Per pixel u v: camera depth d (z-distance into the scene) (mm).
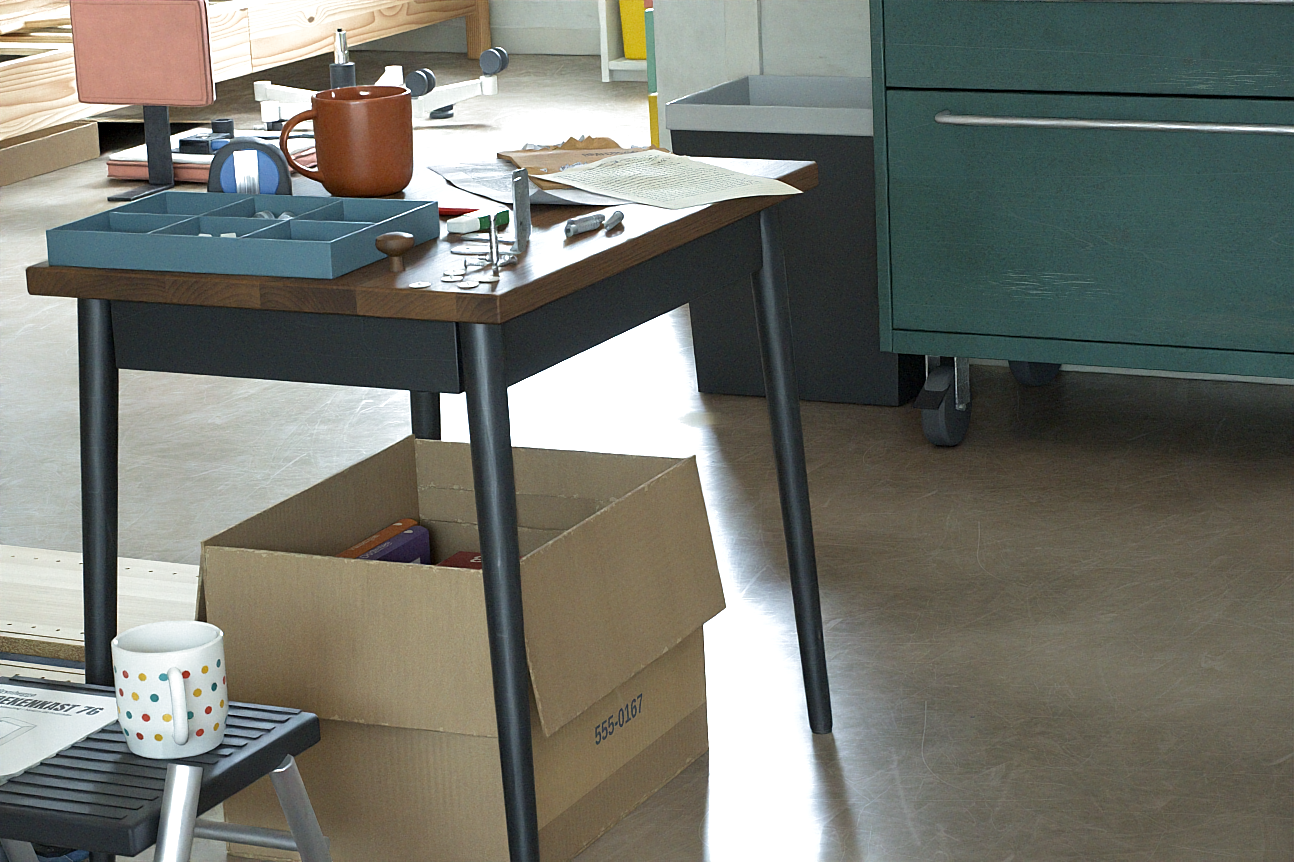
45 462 4346
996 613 3527
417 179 3070
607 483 3131
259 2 7061
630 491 3123
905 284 4136
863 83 4570
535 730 2819
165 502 4123
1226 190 3919
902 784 3044
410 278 2628
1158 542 3752
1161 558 3692
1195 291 3967
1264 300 3931
